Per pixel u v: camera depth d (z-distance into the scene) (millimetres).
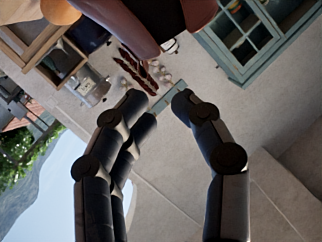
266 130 2856
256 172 2688
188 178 2864
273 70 2681
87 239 123
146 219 2926
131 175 2752
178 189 2882
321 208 1972
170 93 2561
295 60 2689
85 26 1948
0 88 8111
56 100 2424
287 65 2691
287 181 2362
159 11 285
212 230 124
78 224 129
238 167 139
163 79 2535
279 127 2872
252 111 2768
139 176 2758
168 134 2692
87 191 137
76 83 2144
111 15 287
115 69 2442
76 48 2066
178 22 291
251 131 2829
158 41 299
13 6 371
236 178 136
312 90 2816
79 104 2476
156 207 2903
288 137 2926
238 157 141
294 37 2289
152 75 2509
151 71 2498
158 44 300
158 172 2790
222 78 2621
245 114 2764
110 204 141
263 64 2322
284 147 2953
